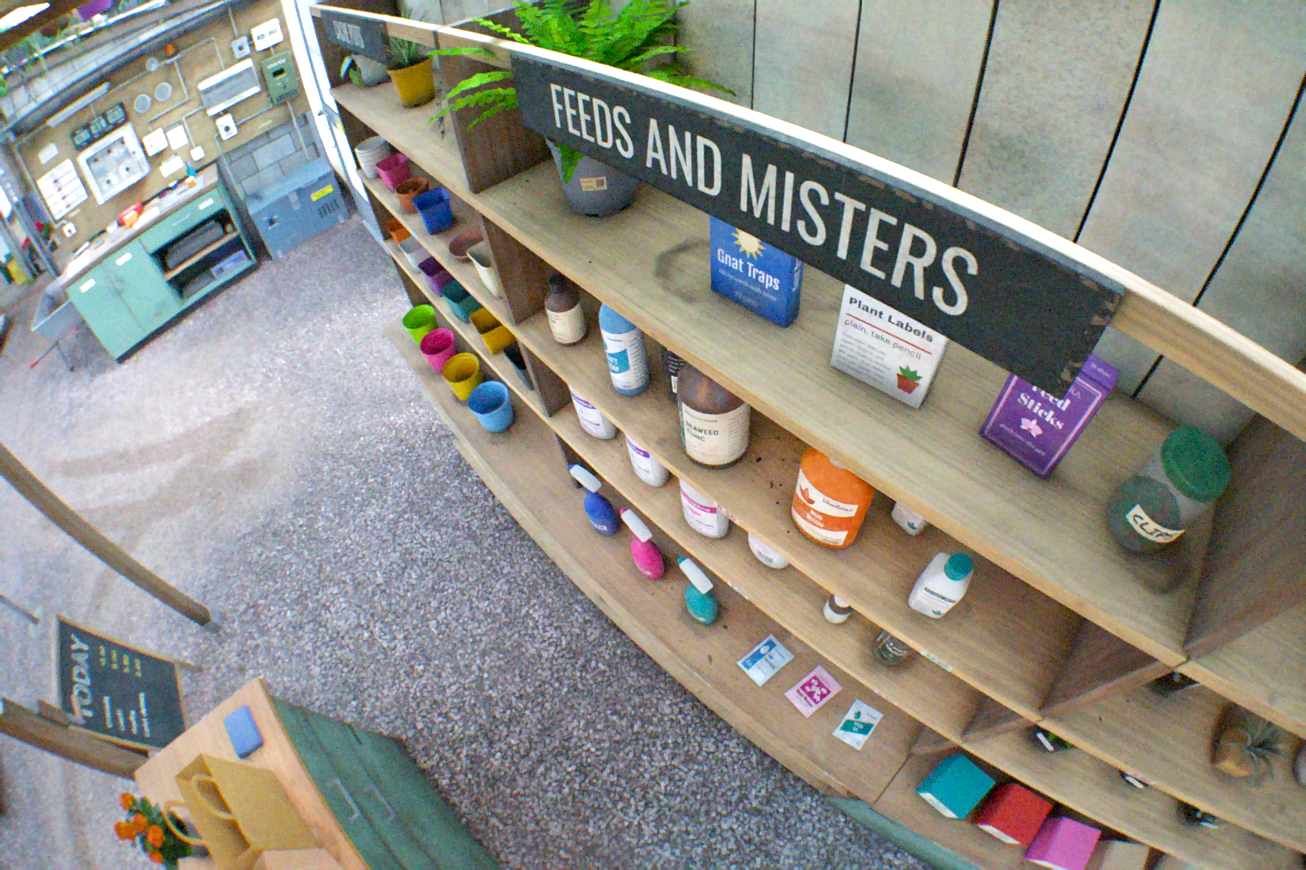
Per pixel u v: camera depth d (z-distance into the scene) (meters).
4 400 2.151
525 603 2.026
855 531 0.706
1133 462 0.495
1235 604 0.303
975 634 0.637
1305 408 0.208
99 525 1.768
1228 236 0.409
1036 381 0.325
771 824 1.425
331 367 2.898
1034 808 0.774
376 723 1.529
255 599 1.788
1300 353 0.390
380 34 0.794
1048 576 0.413
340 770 0.940
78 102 1.957
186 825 0.481
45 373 2.492
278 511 2.154
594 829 1.377
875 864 1.293
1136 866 0.610
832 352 0.610
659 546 1.372
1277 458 0.359
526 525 2.191
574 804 1.440
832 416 0.546
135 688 1.020
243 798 0.563
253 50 3.090
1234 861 0.430
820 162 0.354
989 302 0.321
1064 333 0.295
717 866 1.302
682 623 1.220
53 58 1.667
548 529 1.386
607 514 1.319
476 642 1.867
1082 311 0.280
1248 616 0.280
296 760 0.782
